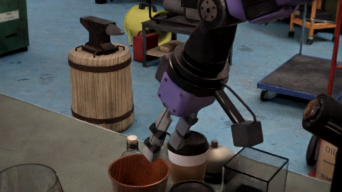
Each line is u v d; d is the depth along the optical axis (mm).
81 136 957
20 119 1032
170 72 484
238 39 5091
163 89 502
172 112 503
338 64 3788
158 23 4015
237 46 4838
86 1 7109
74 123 1014
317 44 4935
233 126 463
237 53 4609
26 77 3957
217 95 478
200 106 514
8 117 1041
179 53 486
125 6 6741
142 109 3342
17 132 972
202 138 709
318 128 560
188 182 597
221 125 3103
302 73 3576
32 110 1078
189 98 483
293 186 770
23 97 3543
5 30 4377
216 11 424
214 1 425
